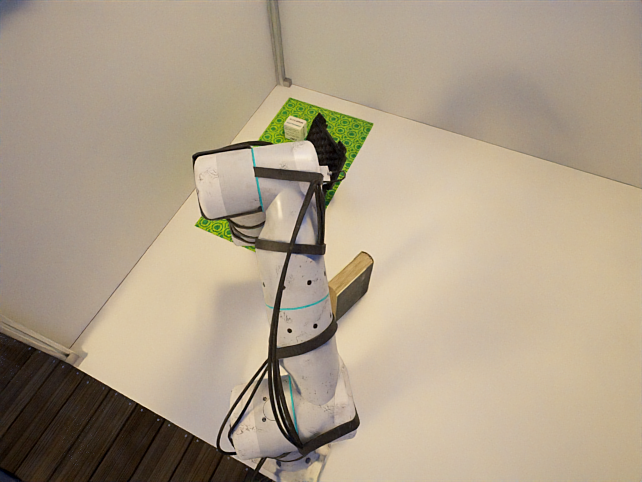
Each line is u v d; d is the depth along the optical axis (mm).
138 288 1229
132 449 1628
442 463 971
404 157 1482
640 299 1177
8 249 858
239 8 1289
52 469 1597
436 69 1369
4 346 1867
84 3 817
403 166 1460
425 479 954
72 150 915
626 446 981
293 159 580
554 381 1063
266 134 1553
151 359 1116
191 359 1114
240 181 570
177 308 1193
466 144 1509
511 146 1481
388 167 1459
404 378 1075
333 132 1551
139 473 1583
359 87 1570
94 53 878
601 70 1149
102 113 953
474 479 952
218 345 1132
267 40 1515
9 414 1706
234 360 1110
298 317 600
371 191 1404
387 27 1327
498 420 1017
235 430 625
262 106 1642
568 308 1167
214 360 1111
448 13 1208
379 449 989
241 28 1337
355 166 1465
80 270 1068
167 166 1243
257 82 1559
